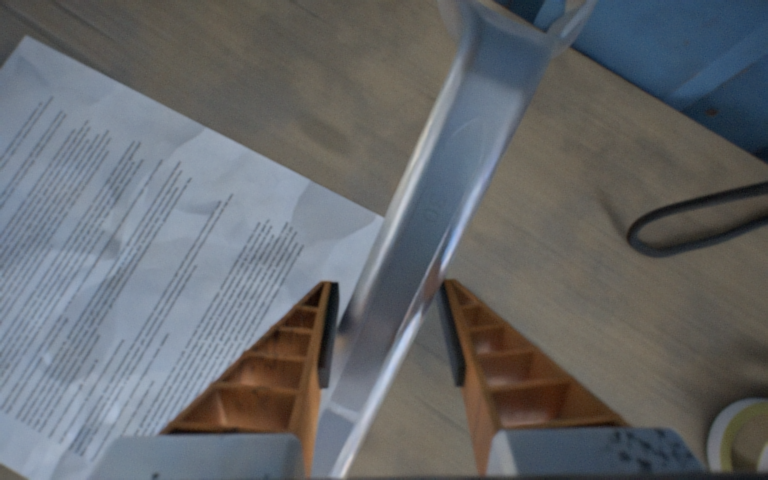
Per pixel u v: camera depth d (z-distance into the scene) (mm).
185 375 320
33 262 332
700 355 332
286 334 89
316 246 339
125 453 57
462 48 85
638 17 320
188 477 54
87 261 333
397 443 316
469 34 85
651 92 371
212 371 321
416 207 91
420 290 95
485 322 97
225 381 75
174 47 366
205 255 336
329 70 365
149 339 324
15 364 319
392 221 92
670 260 344
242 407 74
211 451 57
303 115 358
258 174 348
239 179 347
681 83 347
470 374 80
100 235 336
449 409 321
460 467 314
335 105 360
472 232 344
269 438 59
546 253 343
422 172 89
